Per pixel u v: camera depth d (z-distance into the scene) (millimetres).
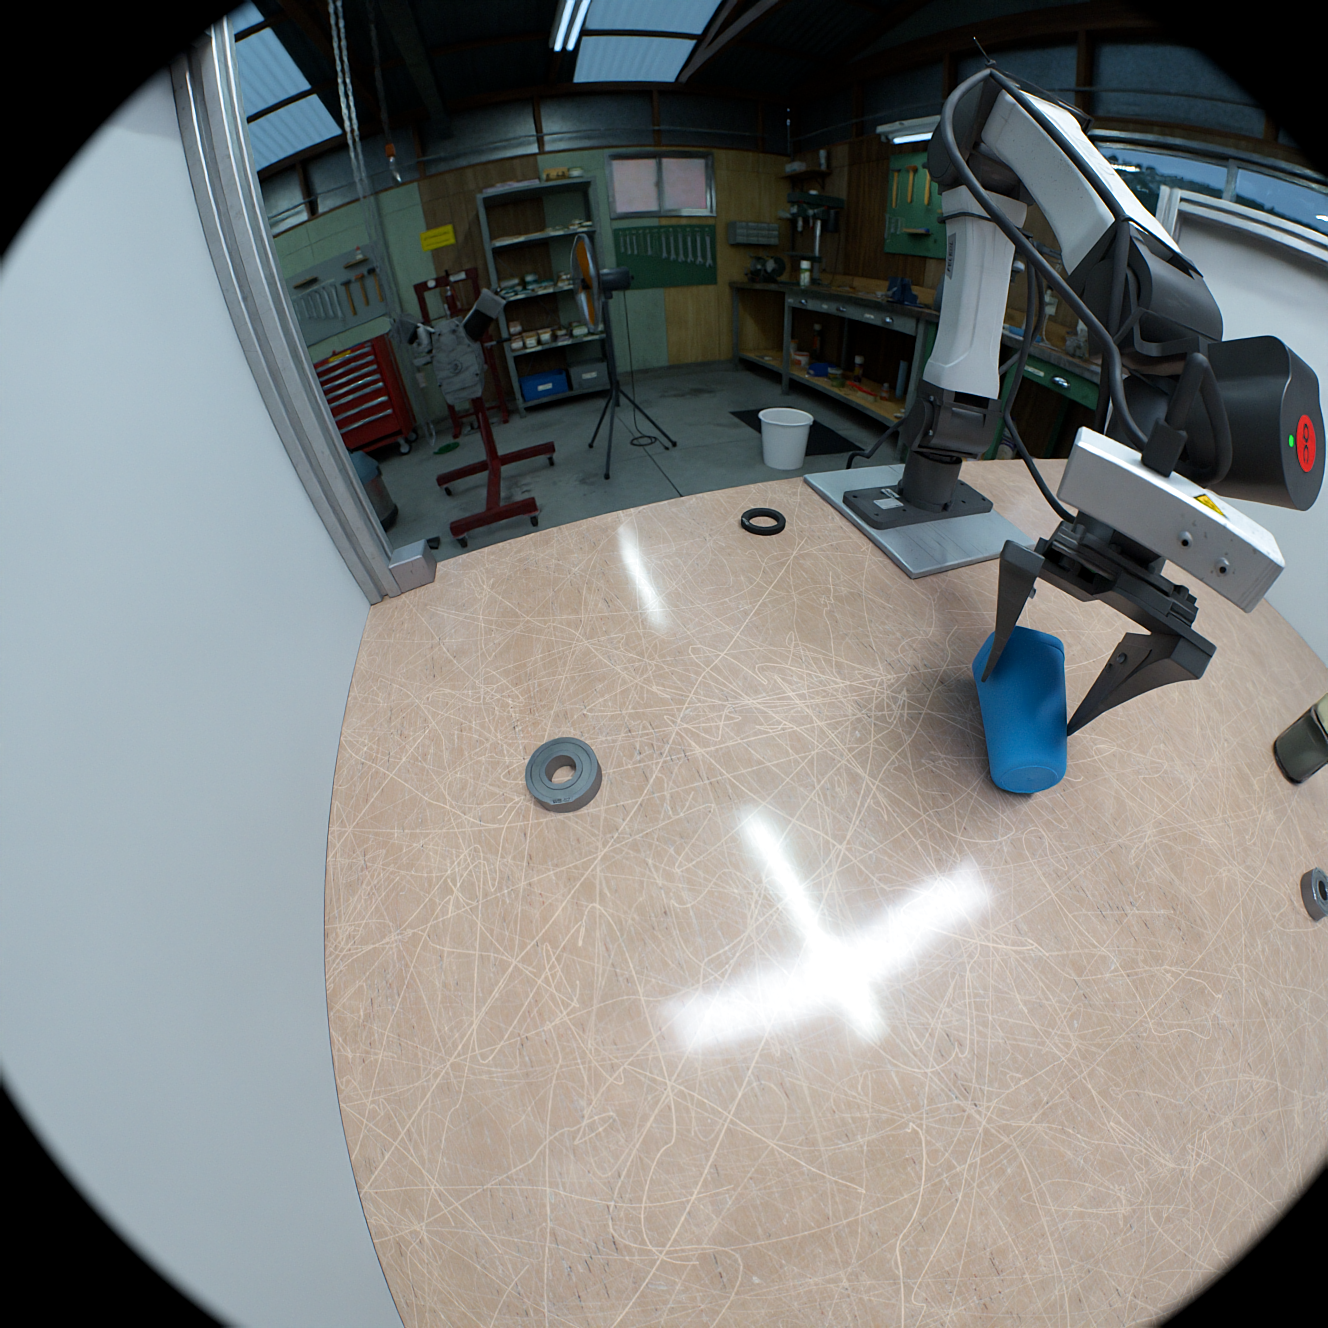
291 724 238
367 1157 113
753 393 3147
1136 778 237
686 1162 132
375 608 404
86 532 81
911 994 179
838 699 305
